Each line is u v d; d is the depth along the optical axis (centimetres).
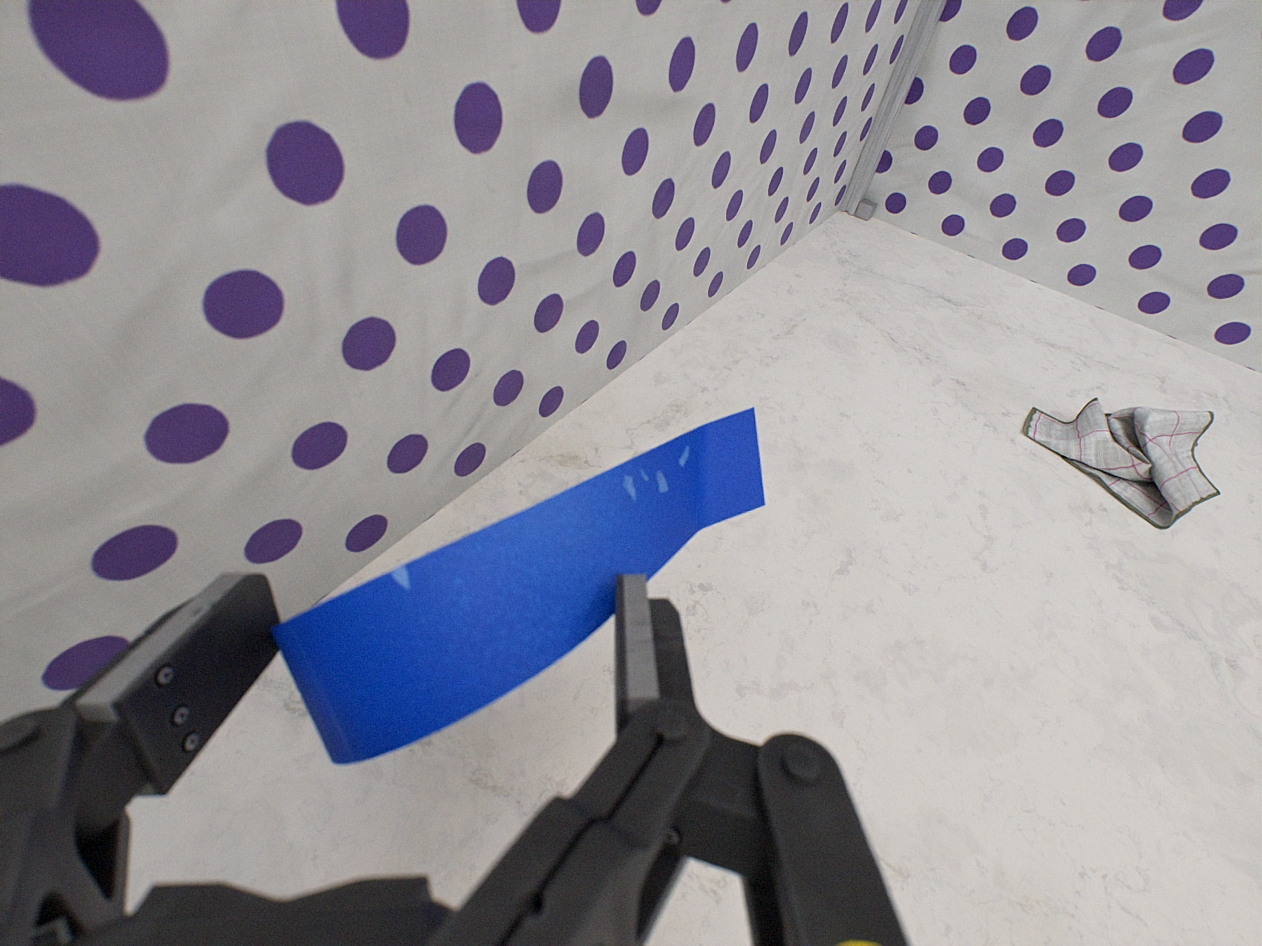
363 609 9.7
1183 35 45.7
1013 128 55.7
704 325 49.7
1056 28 49.9
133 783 8.7
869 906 6.0
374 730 9.8
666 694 9.3
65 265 14.3
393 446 27.6
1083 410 44.4
